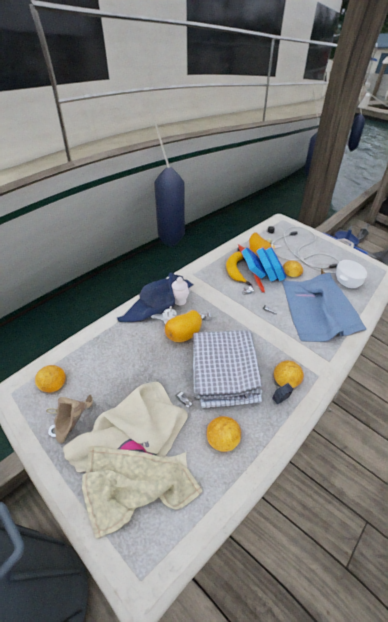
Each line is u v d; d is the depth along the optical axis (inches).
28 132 59.53
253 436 23.35
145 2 62.14
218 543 17.77
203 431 23.65
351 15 55.99
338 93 65.87
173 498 18.90
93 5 55.14
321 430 46.81
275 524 36.50
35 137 61.33
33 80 54.56
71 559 29.33
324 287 35.47
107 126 73.80
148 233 101.33
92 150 66.54
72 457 20.32
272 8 92.60
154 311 31.53
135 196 78.16
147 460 20.95
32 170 58.32
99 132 73.07
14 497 37.48
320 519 36.65
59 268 80.81
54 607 21.47
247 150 97.28
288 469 42.28
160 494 18.81
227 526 18.49
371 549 33.51
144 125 82.35
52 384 25.02
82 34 56.45
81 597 27.68
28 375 26.78
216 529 18.27
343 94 65.43
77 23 54.74
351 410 49.27
